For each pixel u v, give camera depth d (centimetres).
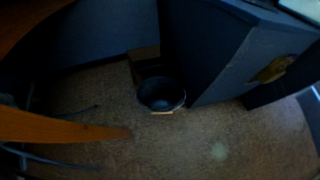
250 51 17.3
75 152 53.8
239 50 16.7
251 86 45.6
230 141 51.7
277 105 58.1
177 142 55.1
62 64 78.0
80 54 74.0
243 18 11.4
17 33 9.4
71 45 63.6
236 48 16.8
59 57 70.0
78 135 20.5
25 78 76.9
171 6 34.2
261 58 20.5
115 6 45.6
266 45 15.7
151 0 45.7
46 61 68.9
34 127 11.2
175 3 30.0
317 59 15.2
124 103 69.8
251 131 52.6
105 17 51.1
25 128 9.6
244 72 27.0
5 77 63.5
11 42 8.7
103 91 75.7
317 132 37.2
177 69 61.4
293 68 25.8
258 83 43.4
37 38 47.6
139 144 56.0
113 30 61.6
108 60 87.7
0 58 7.3
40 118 13.0
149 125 61.5
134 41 74.6
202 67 32.8
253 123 55.0
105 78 81.6
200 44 28.7
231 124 56.9
